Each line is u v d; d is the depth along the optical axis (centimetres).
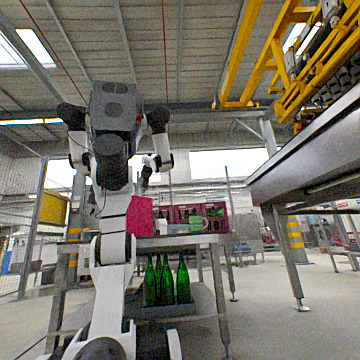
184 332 132.0
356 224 503.1
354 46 101.5
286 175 132.1
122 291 75.7
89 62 539.6
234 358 100.5
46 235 344.1
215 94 489.5
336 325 128.1
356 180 168.1
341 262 361.1
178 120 478.6
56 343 97.6
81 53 513.3
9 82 590.0
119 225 87.0
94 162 112.3
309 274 278.5
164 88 657.4
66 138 899.1
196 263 203.3
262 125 480.5
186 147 904.5
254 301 182.3
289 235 395.9
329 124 94.7
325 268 314.2
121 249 85.0
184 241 112.8
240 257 393.7
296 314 147.6
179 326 141.8
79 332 63.9
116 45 502.9
